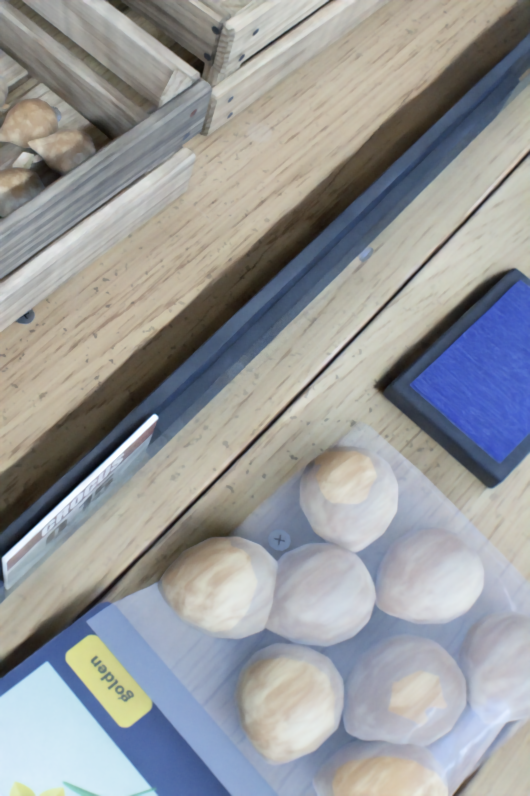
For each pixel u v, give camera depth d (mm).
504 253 477
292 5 444
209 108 467
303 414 429
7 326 431
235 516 405
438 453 425
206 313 448
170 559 395
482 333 439
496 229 483
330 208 480
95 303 445
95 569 391
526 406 424
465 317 444
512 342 438
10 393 422
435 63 530
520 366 432
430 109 514
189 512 405
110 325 441
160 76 416
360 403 434
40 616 380
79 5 425
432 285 465
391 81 521
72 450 413
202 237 466
